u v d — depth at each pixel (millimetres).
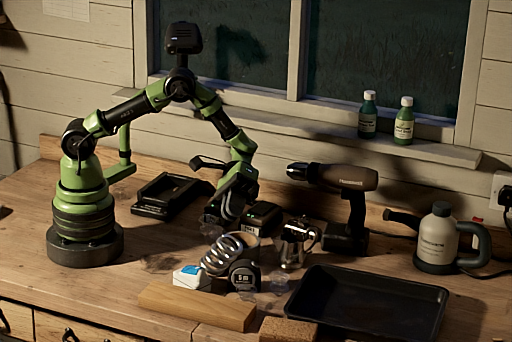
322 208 2334
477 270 2126
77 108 2555
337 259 2152
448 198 2208
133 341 1970
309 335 1808
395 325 1898
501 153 2117
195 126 2421
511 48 2022
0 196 2402
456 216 2217
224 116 2020
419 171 2213
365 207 2152
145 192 2356
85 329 2014
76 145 1998
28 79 2587
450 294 2024
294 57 2242
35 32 2519
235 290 2003
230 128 2027
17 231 2228
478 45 2053
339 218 2324
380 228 2288
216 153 2425
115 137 2538
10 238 2194
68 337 2044
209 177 2437
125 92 2428
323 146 2292
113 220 2111
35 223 2269
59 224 2074
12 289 2017
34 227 2249
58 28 2484
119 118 2006
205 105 1997
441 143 2168
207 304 1898
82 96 2533
